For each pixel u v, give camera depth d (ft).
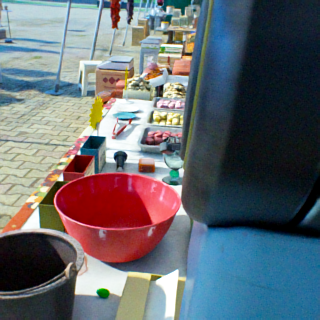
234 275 0.400
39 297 2.121
